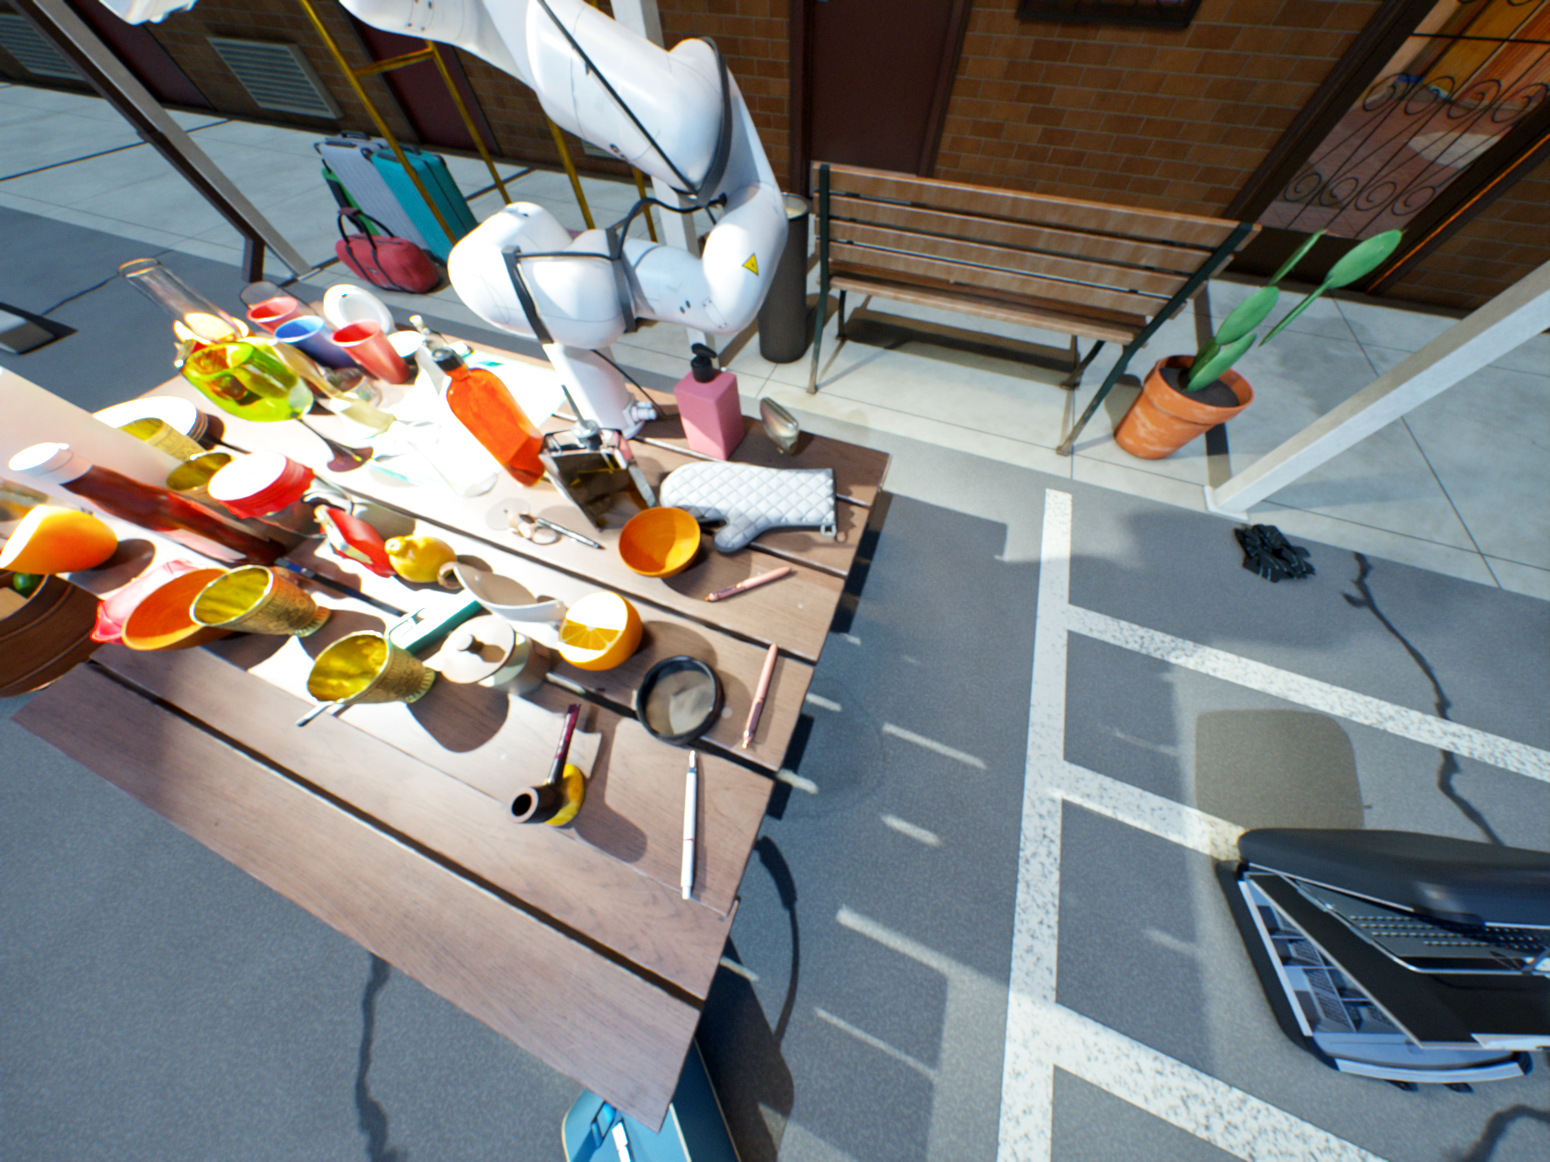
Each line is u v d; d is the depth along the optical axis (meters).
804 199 1.590
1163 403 1.487
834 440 0.726
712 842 0.423
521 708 0.490
